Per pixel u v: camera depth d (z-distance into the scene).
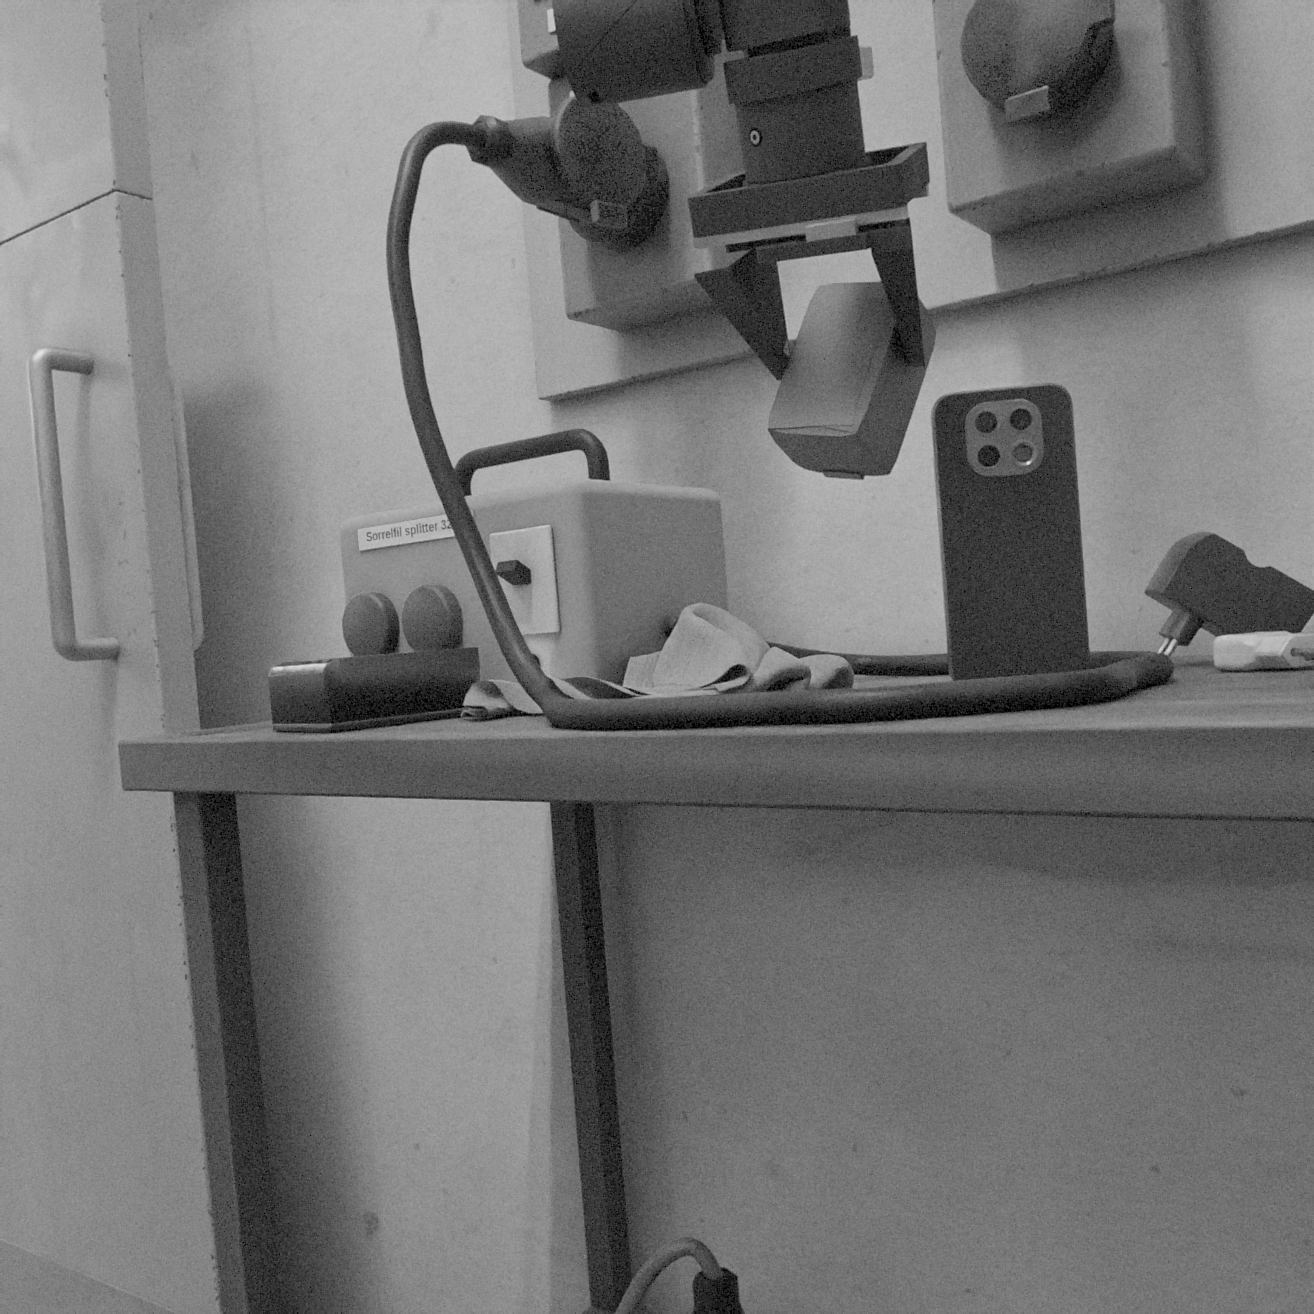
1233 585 0.712
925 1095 1.002
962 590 0.669
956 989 0.980
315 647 1.415
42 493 1.162
